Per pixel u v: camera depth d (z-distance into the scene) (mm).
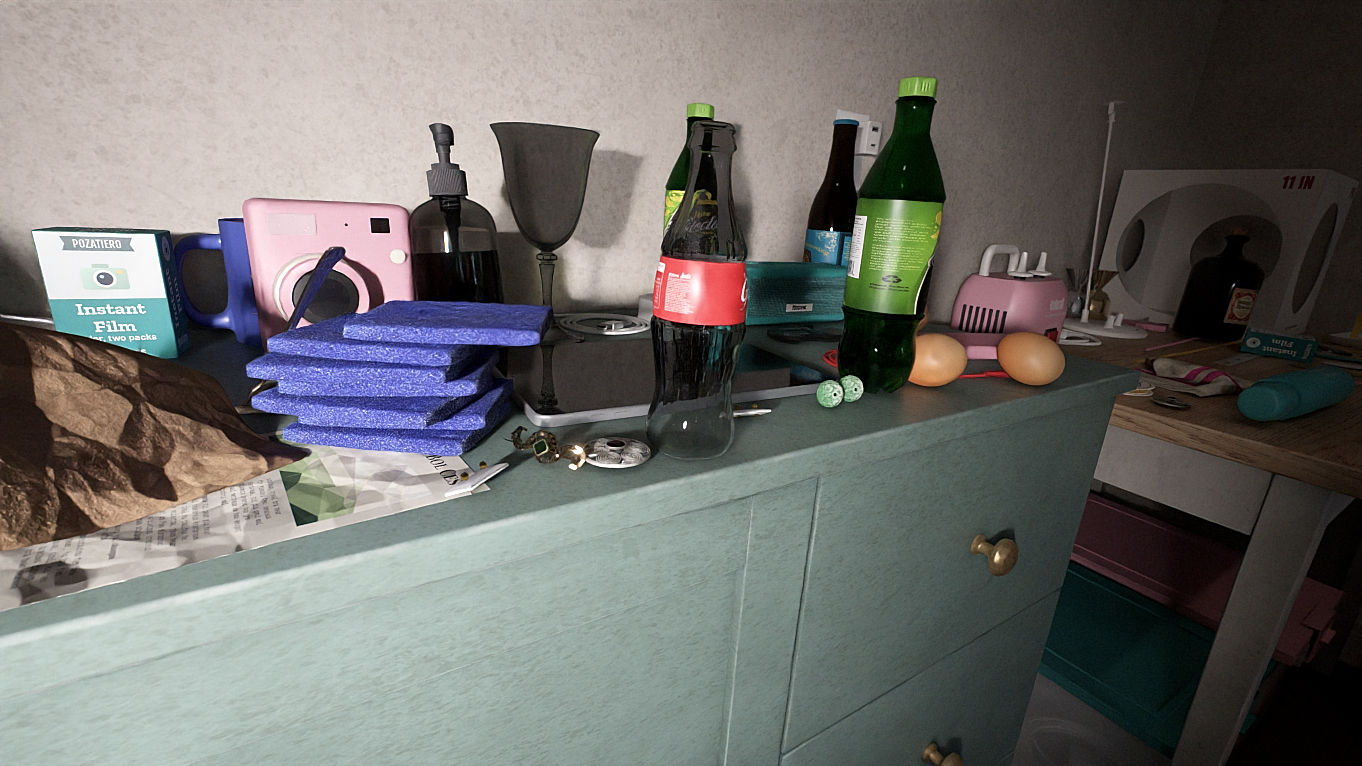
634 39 698
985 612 590
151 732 214
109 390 263
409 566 237
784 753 458
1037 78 1149
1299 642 1011
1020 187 1219
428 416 296
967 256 1183
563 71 664
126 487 243
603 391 410
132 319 430
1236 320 1133
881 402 451
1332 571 1431
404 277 491
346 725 262
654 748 381
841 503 406
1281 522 617
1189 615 1087
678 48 731
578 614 307
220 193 531
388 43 569
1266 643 638
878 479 423
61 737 199
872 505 428
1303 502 602
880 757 549
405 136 598
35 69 452
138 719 210
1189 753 707
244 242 466
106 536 226
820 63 855
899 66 941
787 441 363
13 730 192
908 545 471
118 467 246
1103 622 1030
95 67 469
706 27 743
